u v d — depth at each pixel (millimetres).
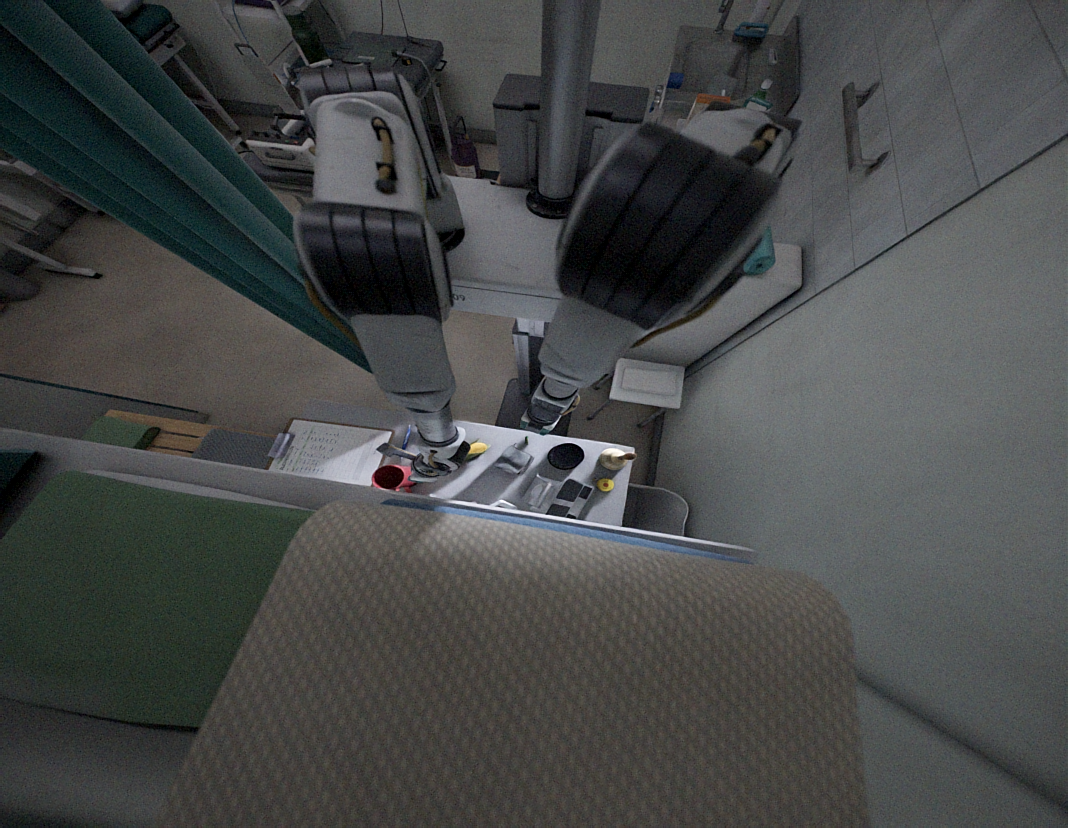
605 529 300
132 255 2031
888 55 772
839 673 161
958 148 553
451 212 354
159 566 250
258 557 253
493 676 150
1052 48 462
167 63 2244
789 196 1030
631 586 167
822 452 664
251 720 148
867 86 814
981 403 439
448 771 140
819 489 648
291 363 1794
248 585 247
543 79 273
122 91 420
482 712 146
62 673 226
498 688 149
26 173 1595
